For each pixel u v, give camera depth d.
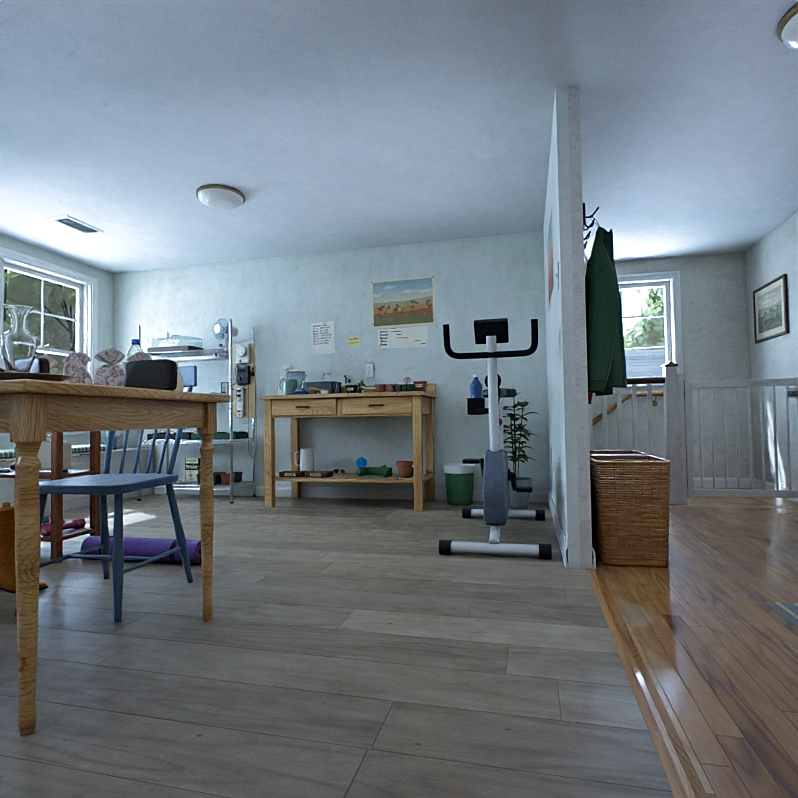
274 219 3.729
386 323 4.322
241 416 4.129
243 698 1.212
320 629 1.609
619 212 3.698
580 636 1.527
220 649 1.477
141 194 3.285
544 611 1.729
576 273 2.248
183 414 1.594
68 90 2.249
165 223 3.768
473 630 1.583
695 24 1.926
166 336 4.768
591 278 2.298
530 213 3.693
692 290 4.725
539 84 2.264
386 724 1.100
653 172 3.097
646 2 1.820
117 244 4.190
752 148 2.832
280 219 3.731
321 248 4.372
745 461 4.583
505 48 2.039
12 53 2.018
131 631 1.614
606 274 2.281
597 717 1.112
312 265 4.501
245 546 2.706
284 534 2.981
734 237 4.252
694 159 2.946
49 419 1.144
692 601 1.798
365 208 3.562
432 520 3.328
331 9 1.832
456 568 2.247
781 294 3.968
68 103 2.341
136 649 1.484
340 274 4.436
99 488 1.720
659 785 0.903
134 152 2.775
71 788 0.917
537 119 2.530
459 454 4.148
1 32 1.908
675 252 4.621
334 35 1.956
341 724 1.102
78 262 4.606
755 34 1.980
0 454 3.414
